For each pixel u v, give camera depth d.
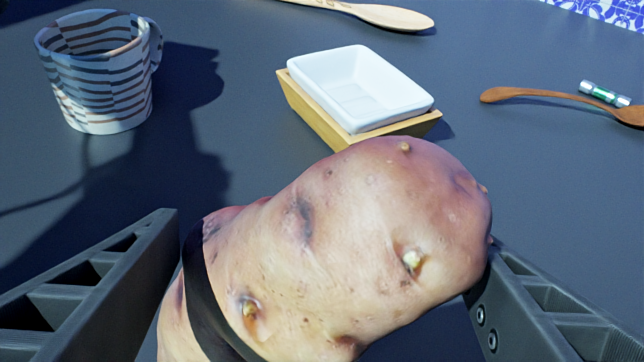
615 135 0.509
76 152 0.426
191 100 0.496
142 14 0.629
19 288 0.075
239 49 0.580
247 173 0.423
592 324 0.075
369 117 0.408
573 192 0.437
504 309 0.086
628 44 0.676
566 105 0.544
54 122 0.454
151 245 0.095
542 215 0.412
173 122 0.467
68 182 0.399
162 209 0.111
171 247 0.108
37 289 0.075
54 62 0.397
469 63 0.598
